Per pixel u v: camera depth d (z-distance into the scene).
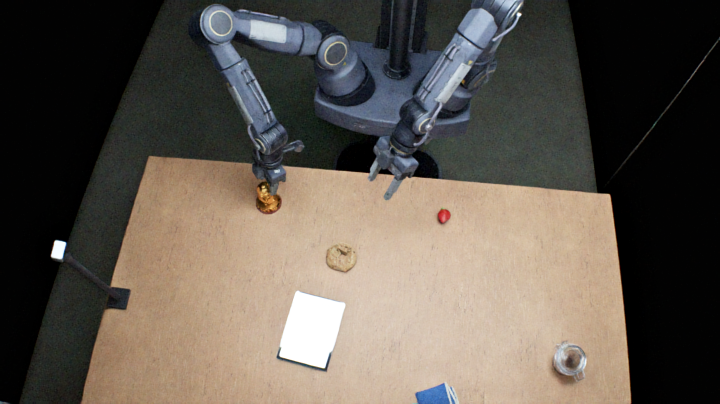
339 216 1.588
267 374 1.373
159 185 1.635
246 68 1.237
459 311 1.454
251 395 1.347
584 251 1.536
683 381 1.571
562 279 1.496
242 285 1.487
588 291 1.478
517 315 1.448
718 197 1.504
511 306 1.460
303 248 1.540
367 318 1.445
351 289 1.484
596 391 1.346
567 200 1.615
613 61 2.420
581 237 1.557
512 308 1.457
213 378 1.366
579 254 1.531
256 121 1.288
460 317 1.446
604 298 1.468
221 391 1.350
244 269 1.509
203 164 1.671
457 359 1.393
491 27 1.064
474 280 1.496
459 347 1.408
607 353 1.394
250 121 1.288
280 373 1.375
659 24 1.955
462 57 1.104
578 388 1.351
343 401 1.342
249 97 1.258
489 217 1.588
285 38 1.294
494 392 1.351
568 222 1.580
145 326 1.427
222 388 1.354
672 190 1.800
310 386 1.360
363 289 1.484
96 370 1.366
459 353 1.400
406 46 1.492
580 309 1.454
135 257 1.523
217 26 1.164
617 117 2.343
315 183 1.639
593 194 1.625
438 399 1.329
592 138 2.643
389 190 1.309
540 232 1.565
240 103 1.267
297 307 1.452
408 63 1.604
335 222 1.579
